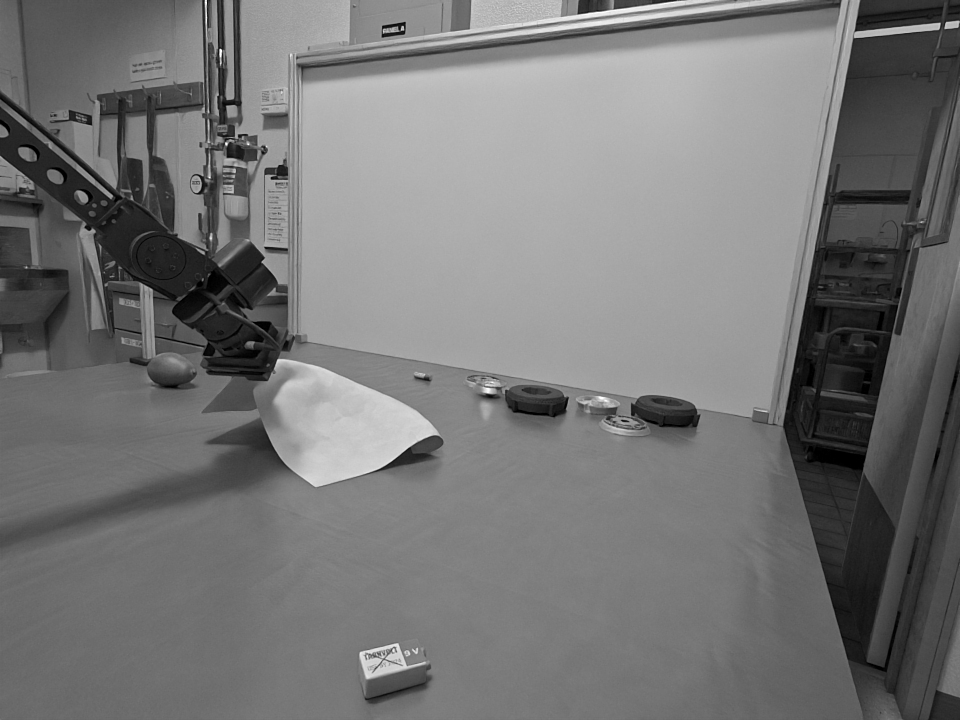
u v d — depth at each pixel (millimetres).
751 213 1123
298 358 1461
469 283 1439
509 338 1409
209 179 2117
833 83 1008
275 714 345
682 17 1111
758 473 840
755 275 1135
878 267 5575
